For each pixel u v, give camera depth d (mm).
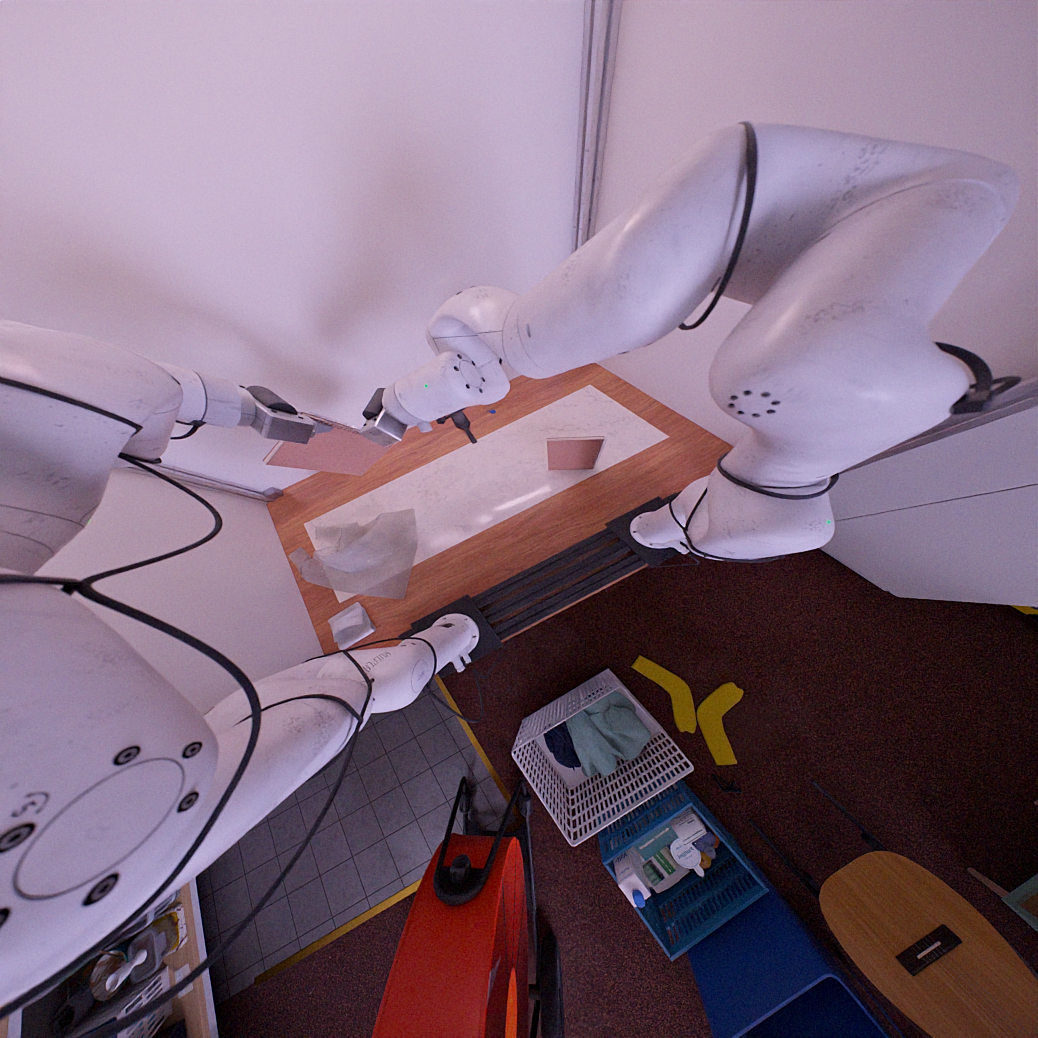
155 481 659
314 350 606
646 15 366
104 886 87
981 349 345
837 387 120
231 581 632
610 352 194
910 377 111
